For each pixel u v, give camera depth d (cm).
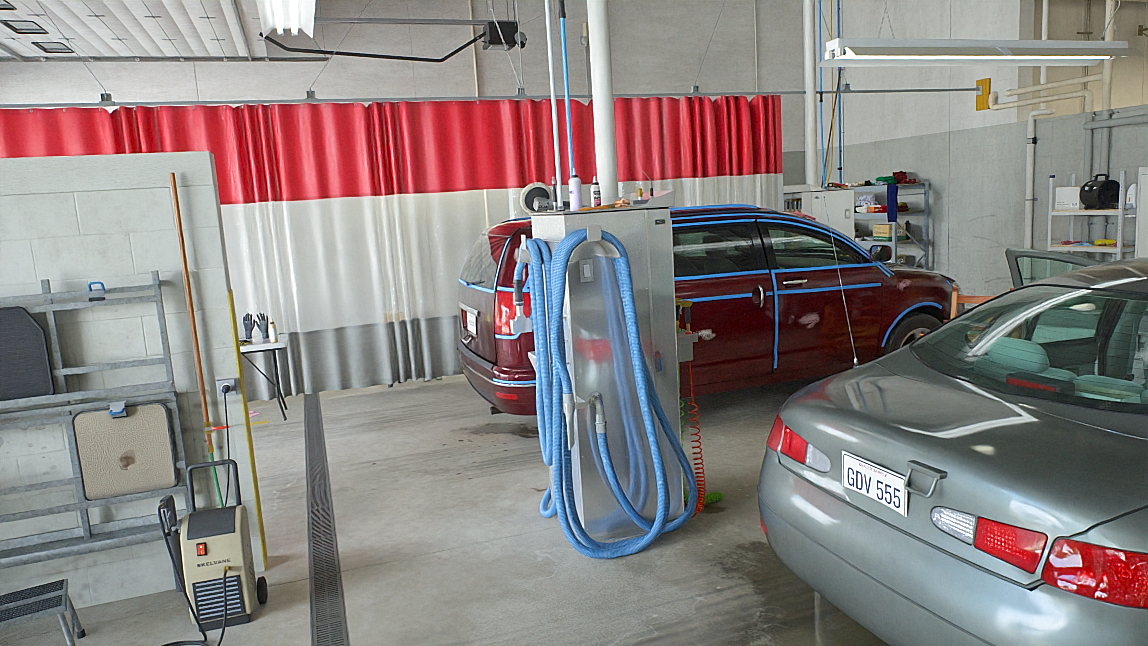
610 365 407.6
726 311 590.2
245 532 359.2
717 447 562.1
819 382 325.5
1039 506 203.2
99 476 369.1
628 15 1250.7
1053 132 937.6
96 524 378.7
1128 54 522.8
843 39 458.0
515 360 550.6
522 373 550.6
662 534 423.4
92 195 362.6
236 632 350.3
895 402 276.6
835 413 279.3
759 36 1334.9
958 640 217.2
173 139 714.6
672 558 394.7
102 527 379.4
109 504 367.6
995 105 998.7
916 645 233.1
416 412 714.1
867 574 248.8
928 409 264.1
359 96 1127.8
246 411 404.6
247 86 1076.7
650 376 408.6
